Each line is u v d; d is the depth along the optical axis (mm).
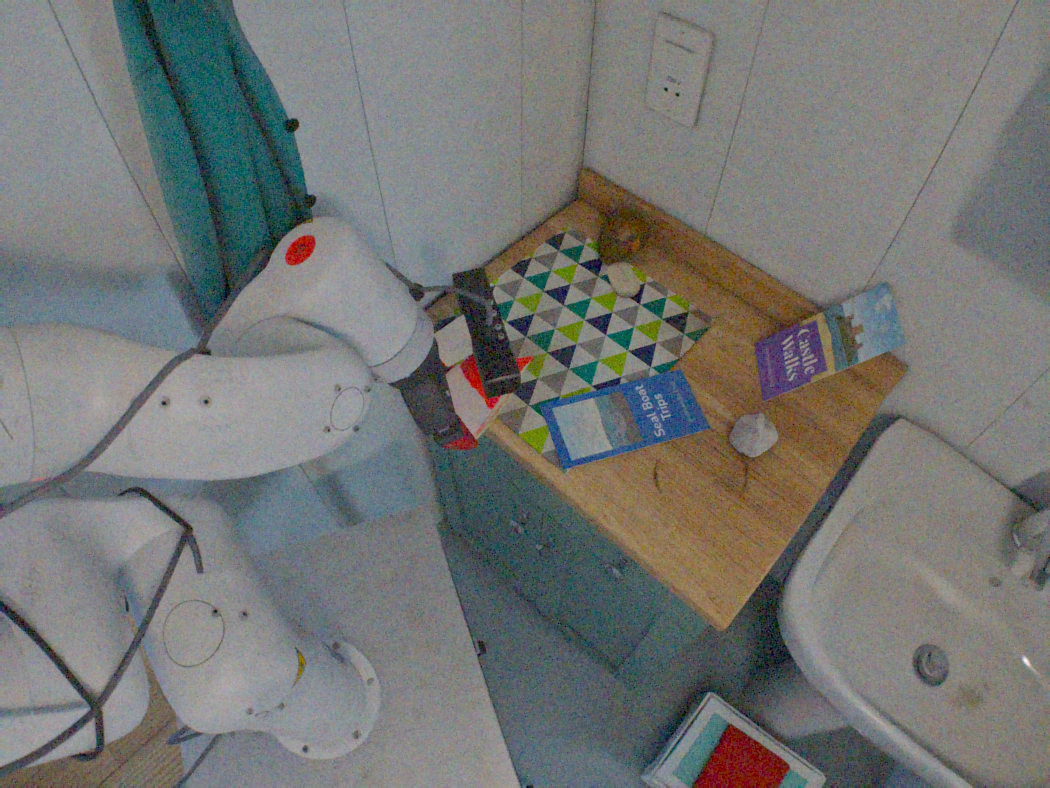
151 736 1336
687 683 1430
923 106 611
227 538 432
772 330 944
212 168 452
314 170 667
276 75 561
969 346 745
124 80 453
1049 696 732
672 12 763
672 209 993
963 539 781
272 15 518
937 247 702
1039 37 478
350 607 684
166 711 1373
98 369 300
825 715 1038
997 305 683
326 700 501
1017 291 652
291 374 354
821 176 765
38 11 367
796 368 849
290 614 678
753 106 772
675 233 993
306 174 662
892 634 815
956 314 734
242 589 404
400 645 661
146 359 310
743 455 826
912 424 872
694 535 765
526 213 1038
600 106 960
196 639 366
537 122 912
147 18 375
